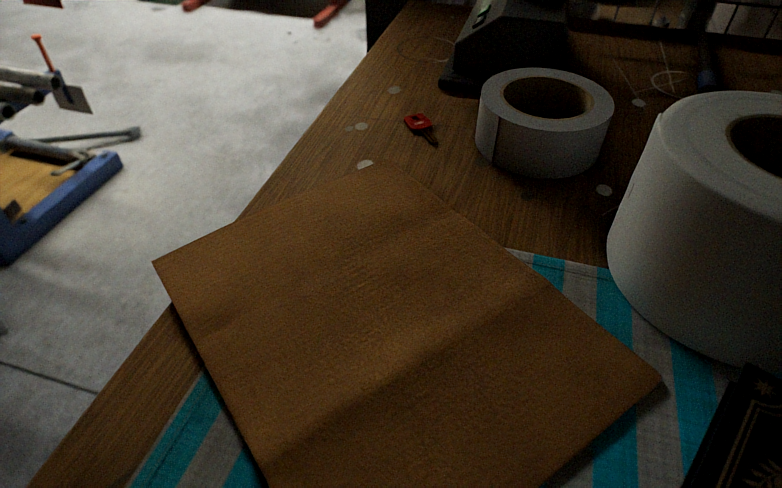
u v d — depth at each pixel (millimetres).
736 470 243
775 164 337
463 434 276
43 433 1236
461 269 363
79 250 1684
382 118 523
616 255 355
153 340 328
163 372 311
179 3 3293
